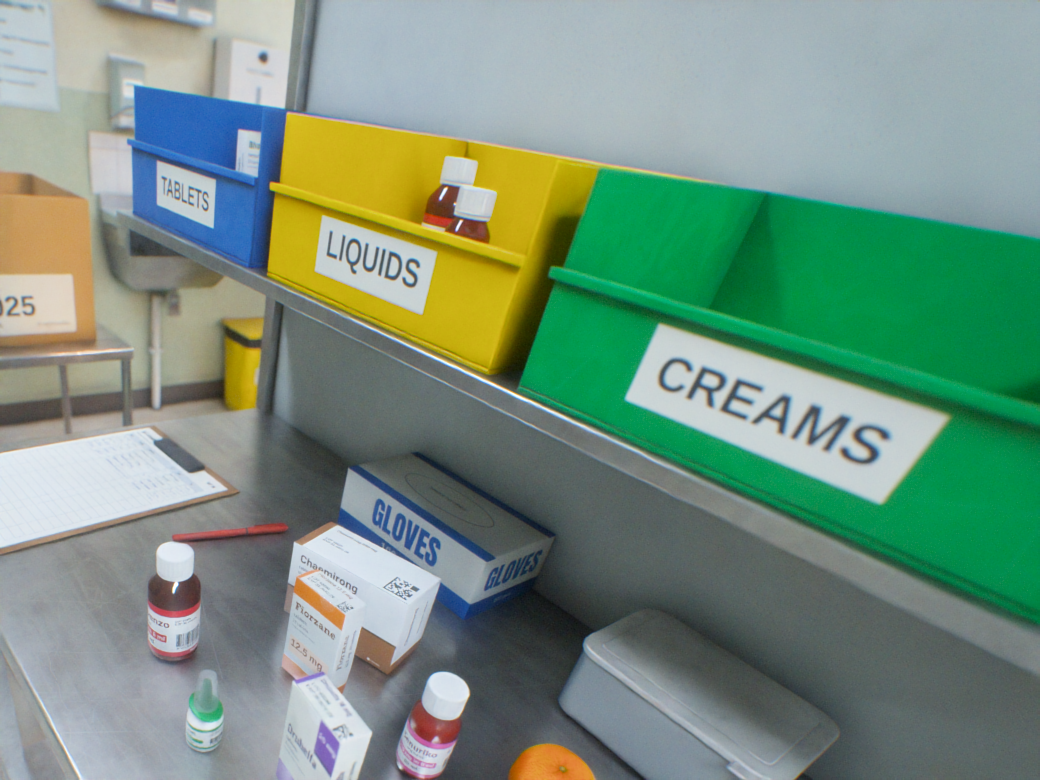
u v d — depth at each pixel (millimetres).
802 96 455
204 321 3094
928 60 404
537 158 597
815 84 448
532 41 589
